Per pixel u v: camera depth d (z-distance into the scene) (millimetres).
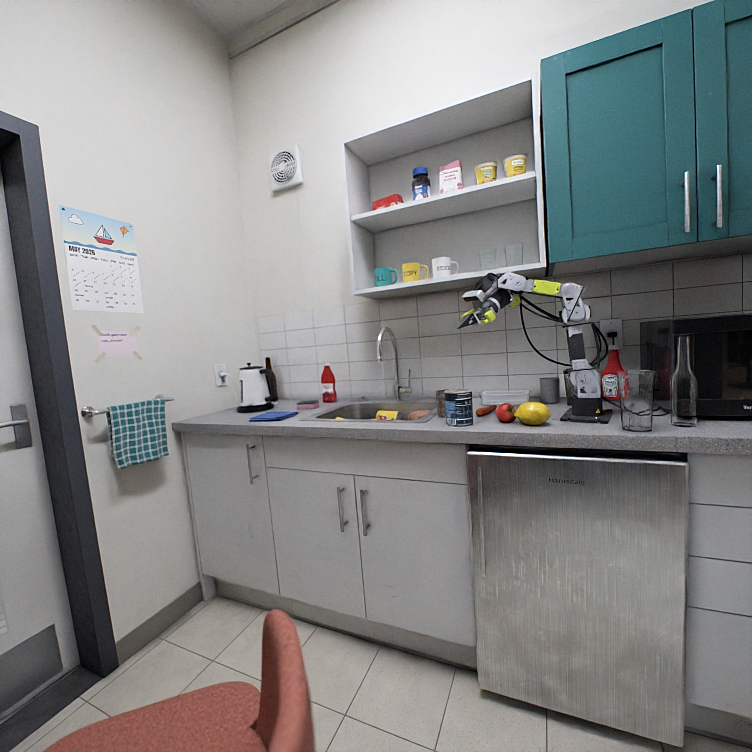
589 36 1354
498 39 1481
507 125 1487
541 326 1531
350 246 1578
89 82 1392
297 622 1585
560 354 1513
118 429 1377
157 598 1574
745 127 983
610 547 967
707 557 916
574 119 1147
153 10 1642
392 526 1282
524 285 1140
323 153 1868
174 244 1714
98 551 1364
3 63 1156
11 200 1252
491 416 1268
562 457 995
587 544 990
